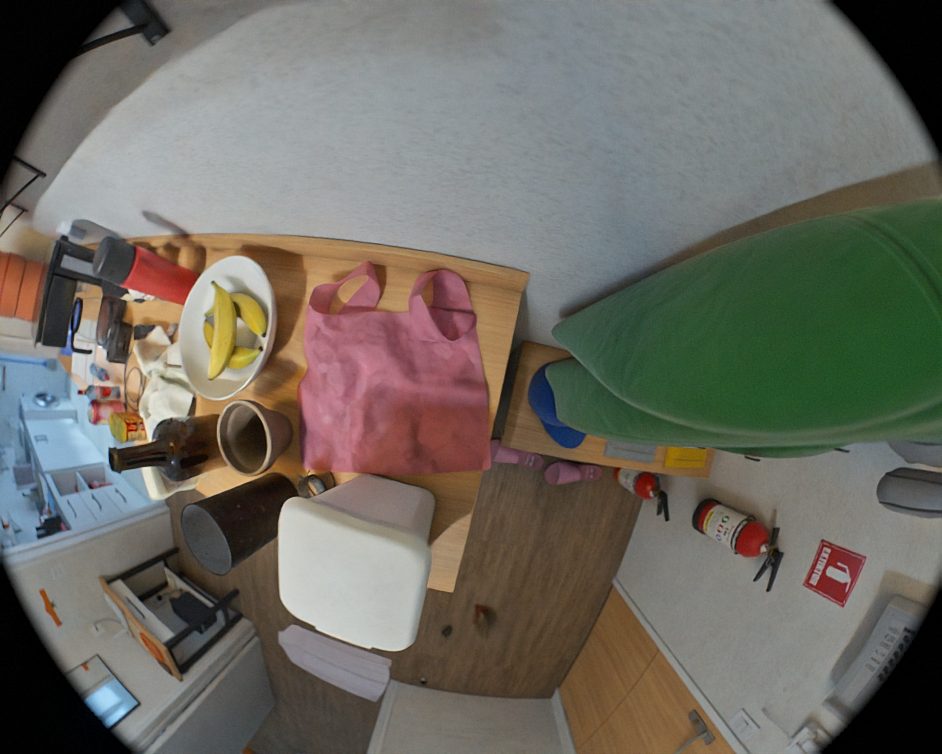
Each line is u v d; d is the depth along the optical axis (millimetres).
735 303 131
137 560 902
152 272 326
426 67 122
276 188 274
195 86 96
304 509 254
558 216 262
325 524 250
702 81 80
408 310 469
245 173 237
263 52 90
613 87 110
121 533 818
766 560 478
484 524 1330
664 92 99
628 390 234
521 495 1337
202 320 426
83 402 1344
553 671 1273
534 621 1298
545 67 110
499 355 465
